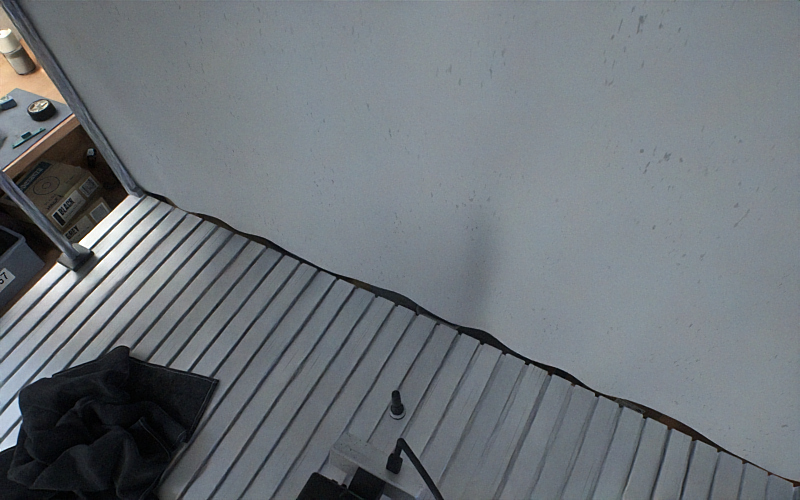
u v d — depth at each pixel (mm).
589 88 441
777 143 389
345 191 751
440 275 814
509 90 481
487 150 554
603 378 809
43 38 786
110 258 1005
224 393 855
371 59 533
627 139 458
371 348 895
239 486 773
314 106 626
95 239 1032
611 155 481
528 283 721
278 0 513
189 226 1046
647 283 598
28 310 947
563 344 802
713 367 670
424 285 870
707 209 474
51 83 1252
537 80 463
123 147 982
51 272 989
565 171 530
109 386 796
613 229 558
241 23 565
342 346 911
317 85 594
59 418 810
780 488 764
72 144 1653
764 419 688
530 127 511
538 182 567
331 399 847
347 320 924
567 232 597
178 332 914
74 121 1180
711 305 572
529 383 860
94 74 820
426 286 868
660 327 642
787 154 391
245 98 680
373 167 682
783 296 516
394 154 646
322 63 562
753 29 340
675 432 813
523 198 601
